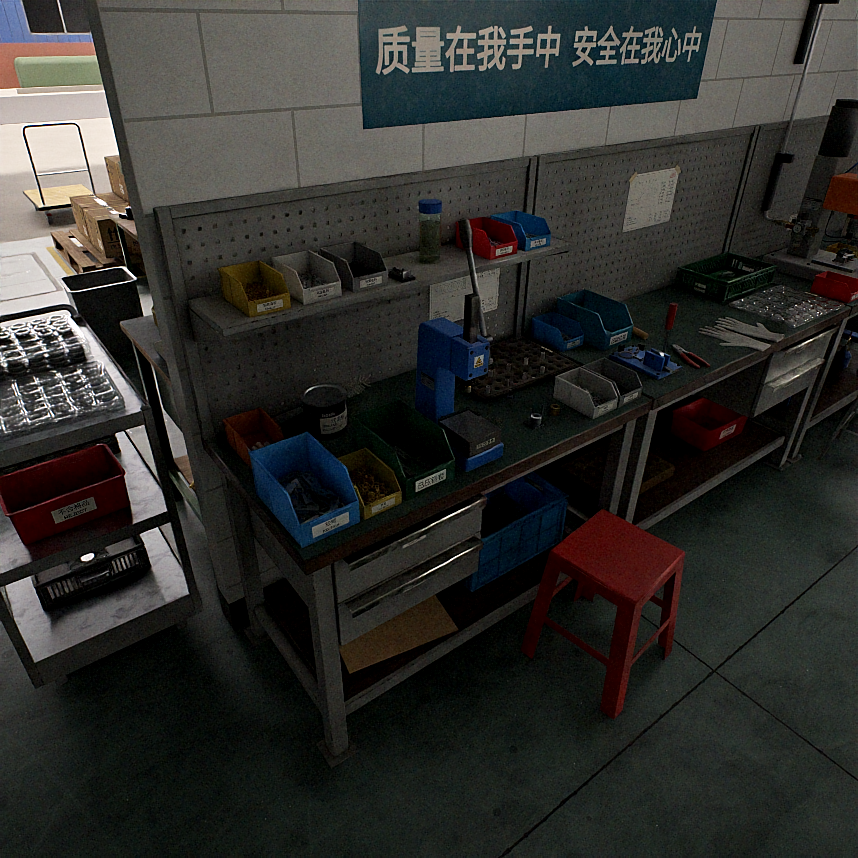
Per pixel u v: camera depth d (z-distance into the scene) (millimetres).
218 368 1738
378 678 1886
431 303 2089
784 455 3050
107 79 1380
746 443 2954
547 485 2326
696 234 2833
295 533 1438
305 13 1516
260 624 2181
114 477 1864
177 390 1780
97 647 1957
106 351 2034
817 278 2780
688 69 2390
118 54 1335
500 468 1695
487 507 2475
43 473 1928
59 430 1666
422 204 1767
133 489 2013
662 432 3027
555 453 1810
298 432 1834
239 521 1938
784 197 3152
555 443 1797
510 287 2277
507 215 2061
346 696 1835
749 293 2803
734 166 2782
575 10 1971
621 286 2668
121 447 2208
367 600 1581
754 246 3183
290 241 1705
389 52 1677
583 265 2464
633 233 2563
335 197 1727
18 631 1781
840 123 2740
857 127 2753
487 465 1705
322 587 1507
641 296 2762
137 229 1577
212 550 2106
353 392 1989
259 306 1509
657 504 2576
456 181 1941
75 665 1938
